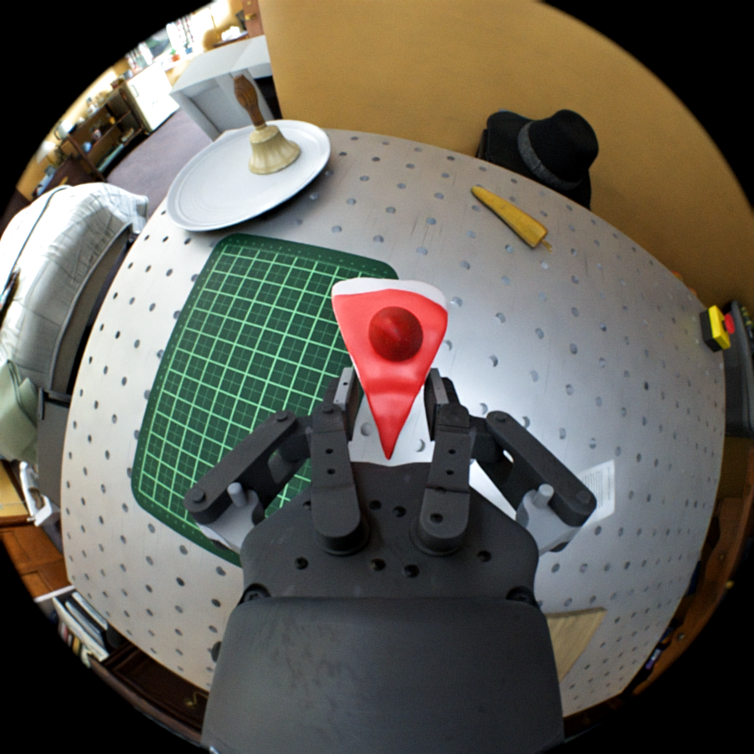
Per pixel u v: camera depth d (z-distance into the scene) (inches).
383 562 2.39
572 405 10.86
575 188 17.72
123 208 35.15
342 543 2.41
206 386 10.50
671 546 9.23
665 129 9.61
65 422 21.06
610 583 9.04
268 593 2.11
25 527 23.95
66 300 28.01
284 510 2.95
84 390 10.25
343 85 21.31
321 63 18.03
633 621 8.19
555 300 11.81
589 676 7.32
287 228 12.12
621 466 10.34
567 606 8.91
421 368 5.36
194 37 39.26
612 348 11.49
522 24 7.92
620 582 9.01
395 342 4.07
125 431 10.01
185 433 10.09
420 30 12.31
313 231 12.09
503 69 14.51
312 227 12.14
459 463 3.26
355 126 27.77
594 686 6.90
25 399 20.15
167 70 46.53
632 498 10.00
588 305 11.88
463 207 12.67
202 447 10.02
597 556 9.44
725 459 24.17
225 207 12.02
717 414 11.05
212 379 10.56
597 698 6.32
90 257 30.67
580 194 18.07
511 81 15.64
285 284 11.42
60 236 22.37
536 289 11.87
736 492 18.25
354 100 23.51
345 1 8.99
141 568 8.65
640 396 11.06
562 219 12.99
